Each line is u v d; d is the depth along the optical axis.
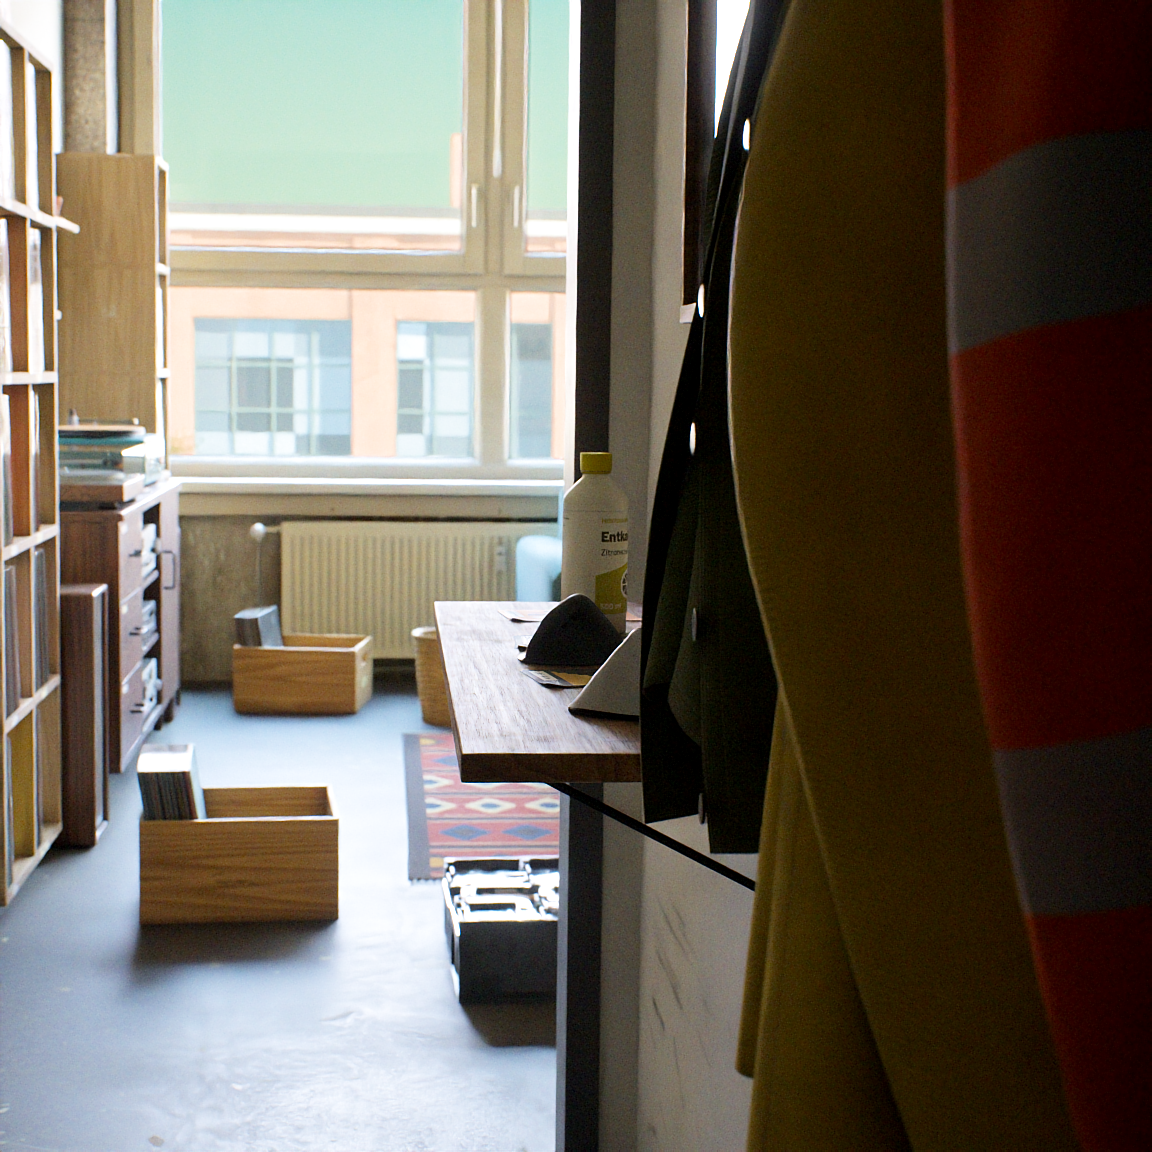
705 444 1.197
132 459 6.316
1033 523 0.599
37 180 4.899
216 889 4.470
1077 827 0.607
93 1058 3.593
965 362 0.625
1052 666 0.601
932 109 0.864
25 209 4.528
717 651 1.192
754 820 1.190
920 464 0.867
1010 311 0.602
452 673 1.936
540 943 3.929
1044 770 0.609
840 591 0.886
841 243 0.885
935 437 0.863
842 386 0.883
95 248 7.031
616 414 2.894
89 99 7.383
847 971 0.916
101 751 5.301
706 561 1.197
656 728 1.323
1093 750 0.598
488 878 4.323
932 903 0.861
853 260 0.881
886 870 0.875
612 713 1.693
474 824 5.447
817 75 0.897
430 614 7.813
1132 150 0.592
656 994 2.782
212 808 4.809
